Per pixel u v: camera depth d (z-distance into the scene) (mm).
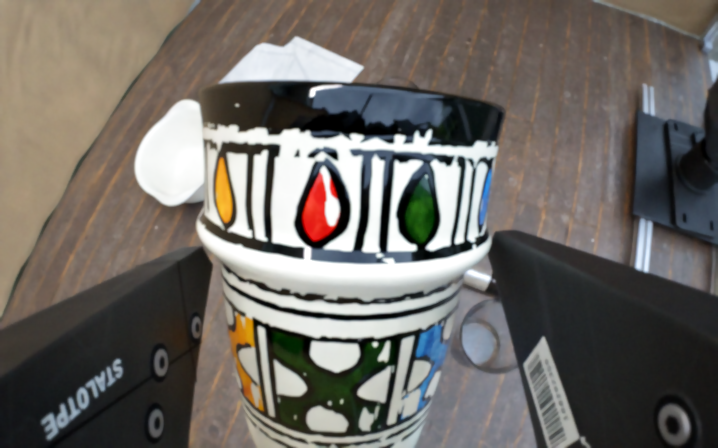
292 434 99
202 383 451
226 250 82
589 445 58
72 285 516
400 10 661
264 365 94
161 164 538
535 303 81
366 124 69
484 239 96
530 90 570
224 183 82
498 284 104
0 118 436
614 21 621
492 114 82
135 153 595
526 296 86
